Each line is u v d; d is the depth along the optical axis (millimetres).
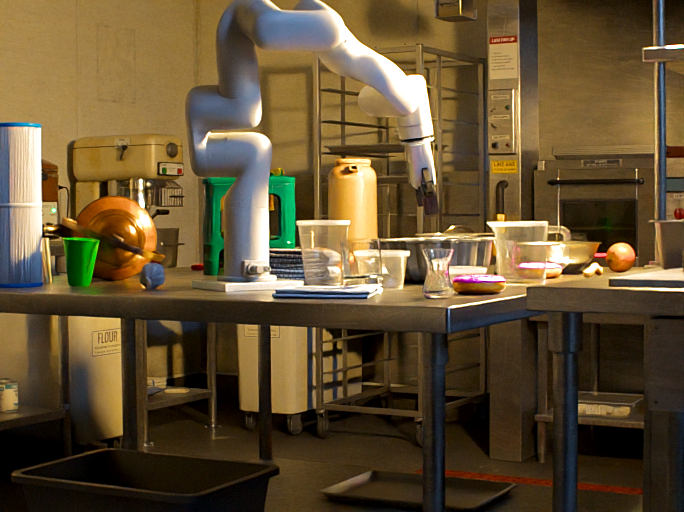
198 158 2715
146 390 5664
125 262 3028
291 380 5841
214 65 6888
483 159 6025
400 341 6380
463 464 5189
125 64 6439
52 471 3103
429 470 2301
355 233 3677
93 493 2882
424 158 2849
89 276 2886
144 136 5801
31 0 5858
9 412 4928
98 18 6257
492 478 4867
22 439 5638
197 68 6943
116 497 2853
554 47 5912
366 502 3444
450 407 5756
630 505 3386
